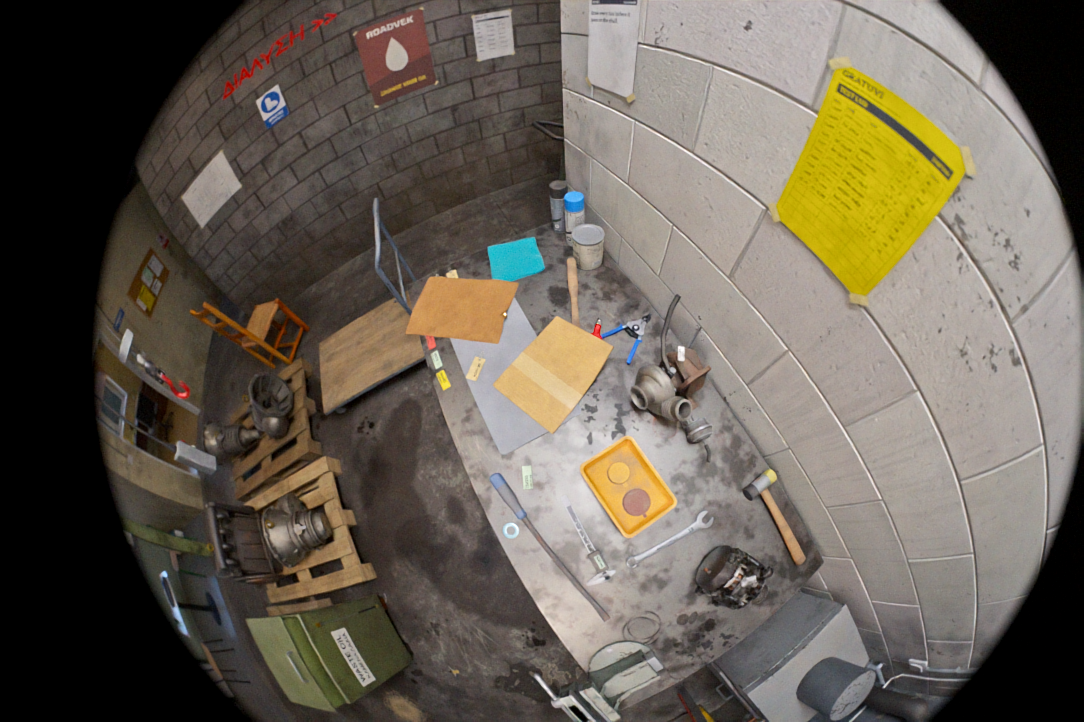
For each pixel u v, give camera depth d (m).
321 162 1.420
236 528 0.736
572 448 0.743
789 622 0.570
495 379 0.817
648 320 0.906
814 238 0.376
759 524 0.646
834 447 0.497
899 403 0.325
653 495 0.688
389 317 1.758
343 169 1.603
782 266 0.467
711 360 0.816
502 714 0.837
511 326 0.894
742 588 0.472
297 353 1.829
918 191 0.182
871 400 0.382
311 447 1.401
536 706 0.892
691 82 0.396
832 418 0.484
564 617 0.549
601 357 0.800
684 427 0.738
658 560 0.617
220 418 1.466
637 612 0.556
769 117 0.323
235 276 1.417
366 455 1.526
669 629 0.530
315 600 1.003
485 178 2.496
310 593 0.930
